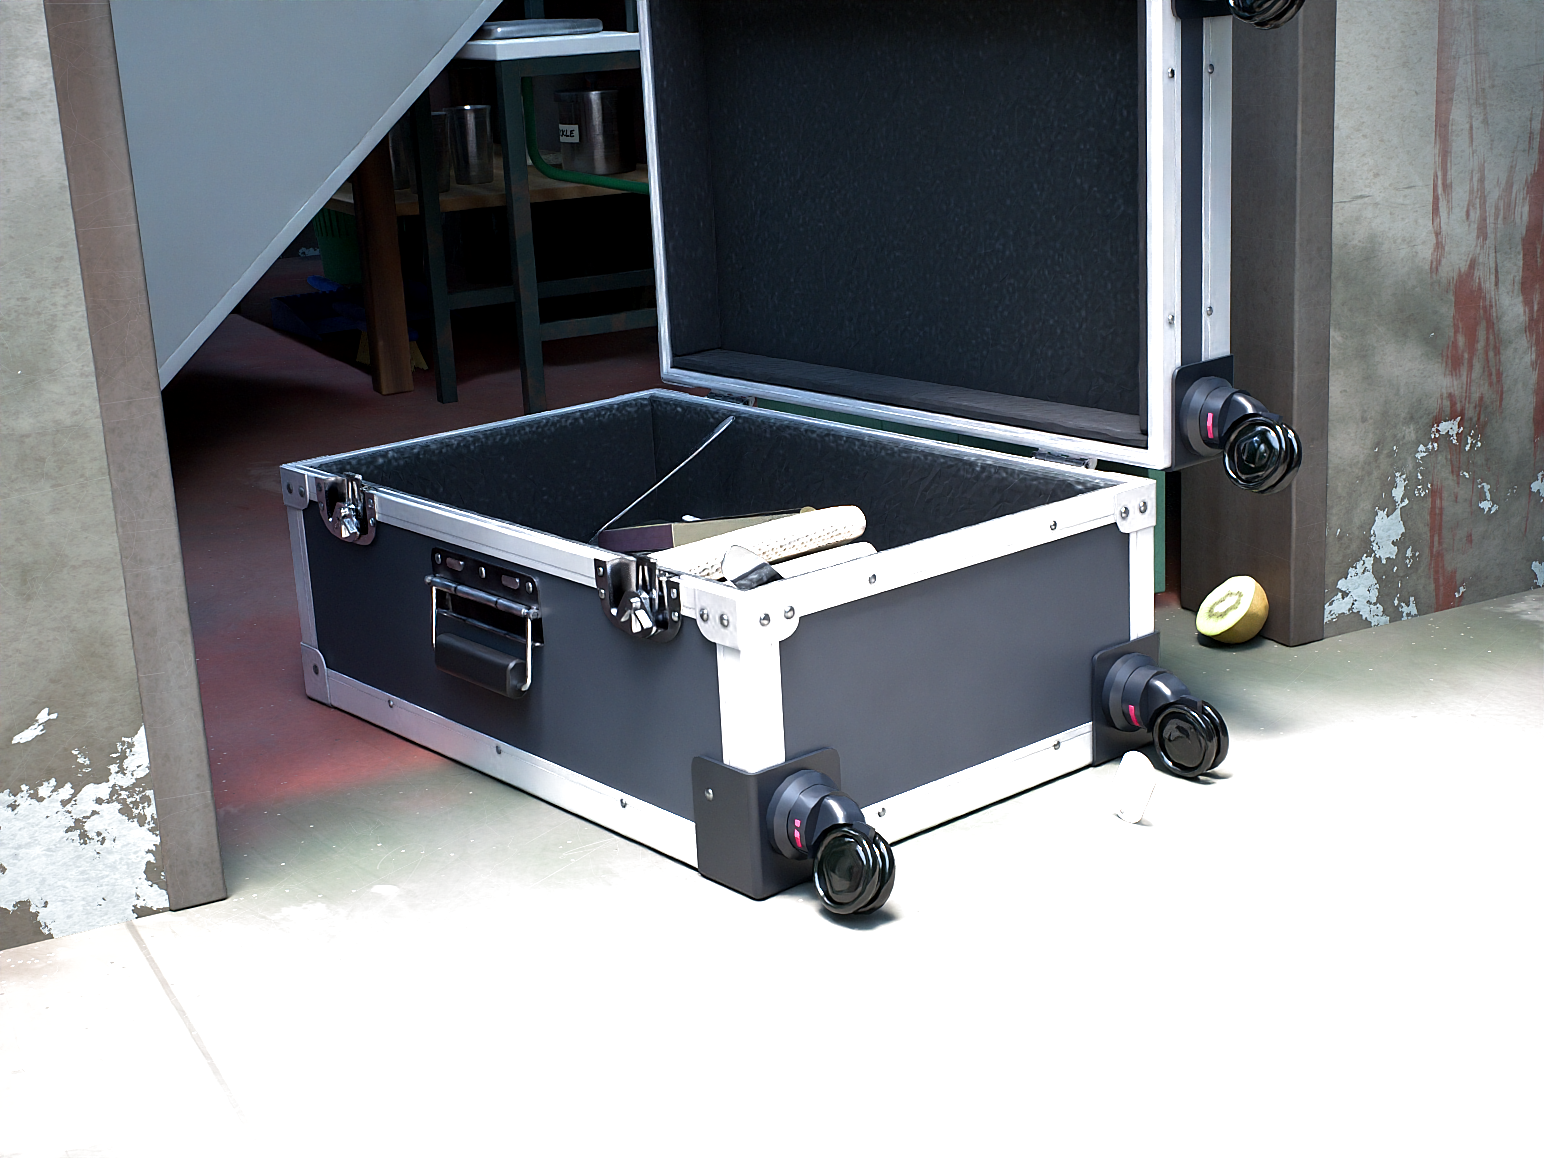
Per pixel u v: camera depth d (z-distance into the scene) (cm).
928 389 165.5
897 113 165.0
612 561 133.5
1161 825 136.6
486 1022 115.8
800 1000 116.3
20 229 119.2
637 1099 107.1
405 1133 105.1
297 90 232.7
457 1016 116.6
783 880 129.4
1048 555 140.2
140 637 127.0
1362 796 139.4
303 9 232.6
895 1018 113.8
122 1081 111.6
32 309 120.5
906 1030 112.5
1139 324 144.7
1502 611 174.9
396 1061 112.2
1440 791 139.5
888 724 133.5
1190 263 144.0
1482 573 177.0
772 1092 107.1
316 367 314.7
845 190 171.3
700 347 185.9
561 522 179.8
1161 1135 101.3
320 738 160.6
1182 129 141.1
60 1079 112.2
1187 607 179.6
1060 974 117.6
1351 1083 105.0
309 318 356.3
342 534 157.8
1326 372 164.1
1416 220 165.3
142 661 127.3
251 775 153.8
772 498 174.1
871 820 133.8
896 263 168.7
